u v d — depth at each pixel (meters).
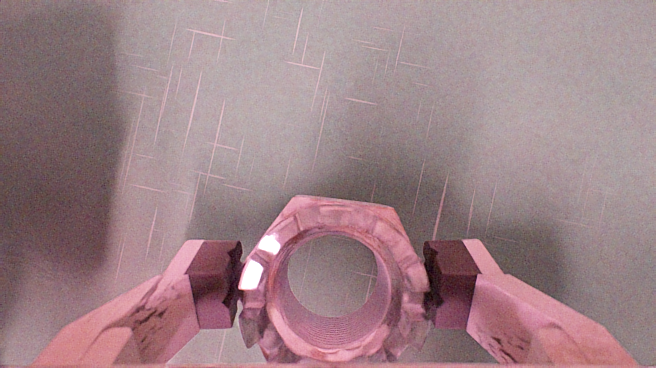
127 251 0.203
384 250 0.090
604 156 0.189
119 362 0.063
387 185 0.195
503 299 0.078
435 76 0.195
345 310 0.196
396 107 0.196
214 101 0.202
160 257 0.202
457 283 0.085
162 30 0.204
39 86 0.207
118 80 0.205
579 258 0.189
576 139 0.190
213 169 0.201
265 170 0.199
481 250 0.092
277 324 0.089
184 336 0.086
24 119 0.208
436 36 0.195
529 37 0.192
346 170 0.197
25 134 0.207
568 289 0.189
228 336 0.199
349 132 0.197
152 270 0.202
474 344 0.192
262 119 0.200
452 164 0.194
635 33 0.189
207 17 0.202
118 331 0.067
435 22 0.195
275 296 0.091
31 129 0.207
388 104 0.196
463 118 0.194
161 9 0.204
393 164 0.195
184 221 0.202
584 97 0.190
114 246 0.204
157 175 0.203
